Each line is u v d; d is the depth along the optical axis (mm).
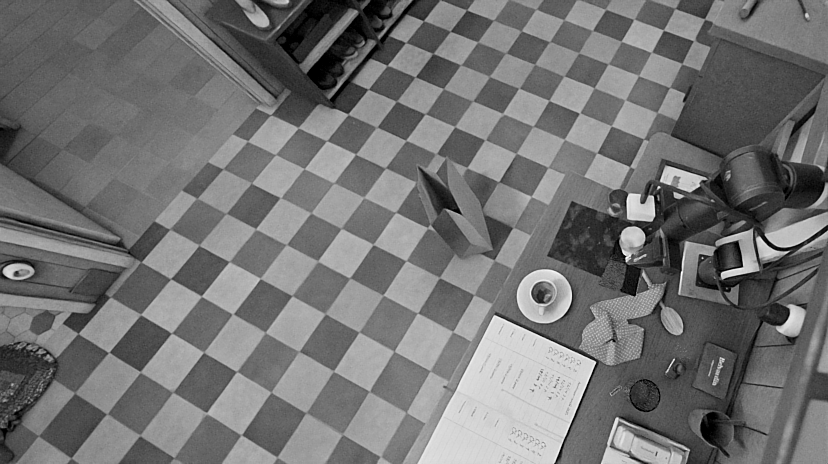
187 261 1699
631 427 770
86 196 1801
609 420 793
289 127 1919
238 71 1747
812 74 988
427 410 1504
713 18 2137
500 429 775
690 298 873
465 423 779
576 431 787
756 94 1120
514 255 1704
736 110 1208
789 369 228
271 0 1518
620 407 801
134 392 1528
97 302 1643
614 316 857
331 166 1848
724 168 422
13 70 2035
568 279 887
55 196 1801
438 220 1318
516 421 787
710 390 798
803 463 189
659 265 532
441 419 782
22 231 1355
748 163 398
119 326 1610
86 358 1570
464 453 762
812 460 184
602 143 1887
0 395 1504
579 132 1905
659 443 761
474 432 774
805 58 946
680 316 860
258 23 1490
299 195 1800
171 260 1701
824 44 951
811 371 213
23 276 1383
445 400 806
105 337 1596
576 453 774
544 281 833
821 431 188
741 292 877
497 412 792
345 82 2005
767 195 385
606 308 864
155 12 1452
